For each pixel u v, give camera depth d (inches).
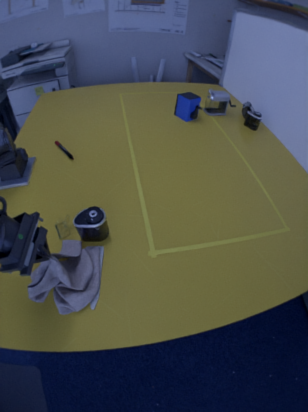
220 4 55.57
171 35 68.12
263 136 34.71
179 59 77.79
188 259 19.44
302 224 22.28
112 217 22.17
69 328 14.96
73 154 28.70
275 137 35.07
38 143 30.60
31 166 26.24
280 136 34.07
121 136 31.69
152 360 38.87
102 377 35.76
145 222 21.91
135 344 14.53
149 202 23.60
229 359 38.37
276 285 17.57
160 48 72.66
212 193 24.83
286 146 33.00
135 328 15.37
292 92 27.77
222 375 35.98
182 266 18.98
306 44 19.70
